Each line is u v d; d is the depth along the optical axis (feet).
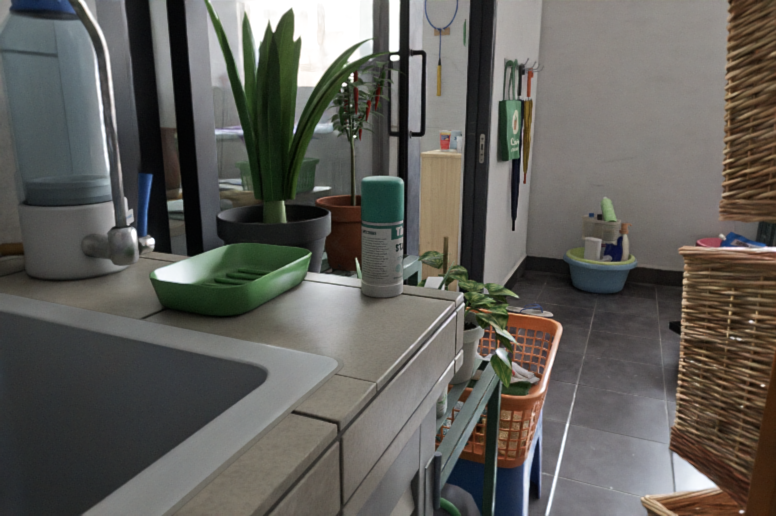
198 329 1.296
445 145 9.910
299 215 2.683
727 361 2.506
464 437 2.609
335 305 1.458
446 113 11.963
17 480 1.504
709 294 2.598
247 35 2.367
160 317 1.369
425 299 1.507
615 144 10.802
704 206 10.441
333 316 1.381
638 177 10.772
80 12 1.387
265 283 1.423
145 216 1.659
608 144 10.851
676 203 10.613
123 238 1.575
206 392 1.179
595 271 10.281
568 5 10.591
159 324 1.317
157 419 1.253
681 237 10.709
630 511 4.784
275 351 1.171
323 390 1.017
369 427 1.023
